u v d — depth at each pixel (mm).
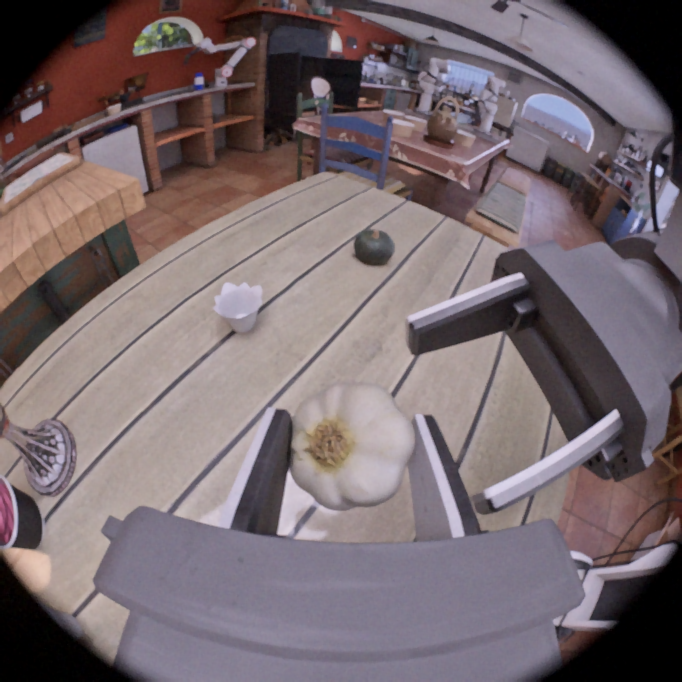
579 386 100
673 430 925
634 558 583
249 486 69
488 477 291
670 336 69
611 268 97
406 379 370
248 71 2294
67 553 160
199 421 304
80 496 212
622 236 2717
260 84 2399
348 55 3673
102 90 1445
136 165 1961
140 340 362
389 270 510
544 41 1577
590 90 2404
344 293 460
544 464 72
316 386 352
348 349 392
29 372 289
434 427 99
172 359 350
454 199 2682
